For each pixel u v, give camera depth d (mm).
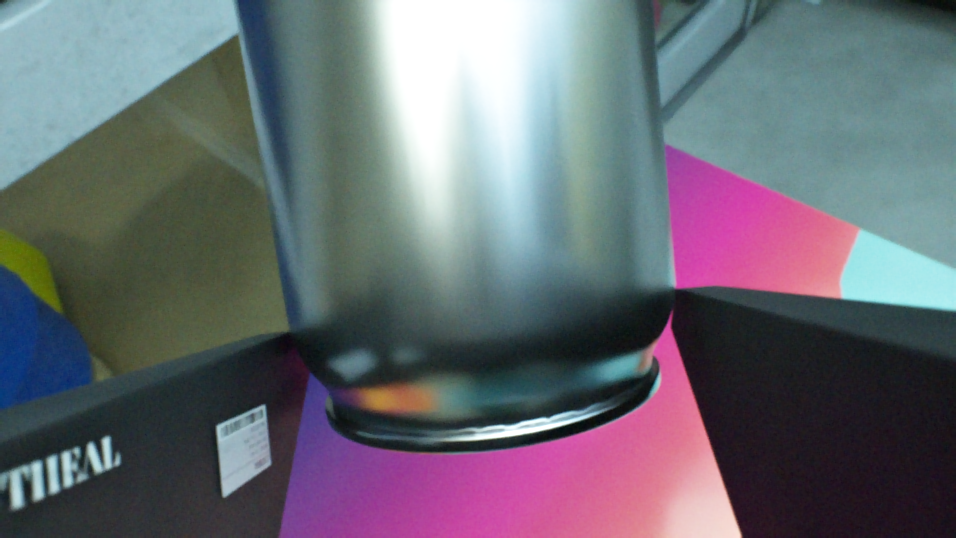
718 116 1791
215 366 82
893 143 1656
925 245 1473
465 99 76
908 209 1535
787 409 67
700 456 438
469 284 79
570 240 80
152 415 67
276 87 85
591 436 455
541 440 86
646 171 88
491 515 433
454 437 86
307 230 86
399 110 76
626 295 85
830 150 1669
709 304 89
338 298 85
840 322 57
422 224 78
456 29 75
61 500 53
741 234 537
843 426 55
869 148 1657
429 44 75
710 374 93
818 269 509
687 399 462
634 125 86
